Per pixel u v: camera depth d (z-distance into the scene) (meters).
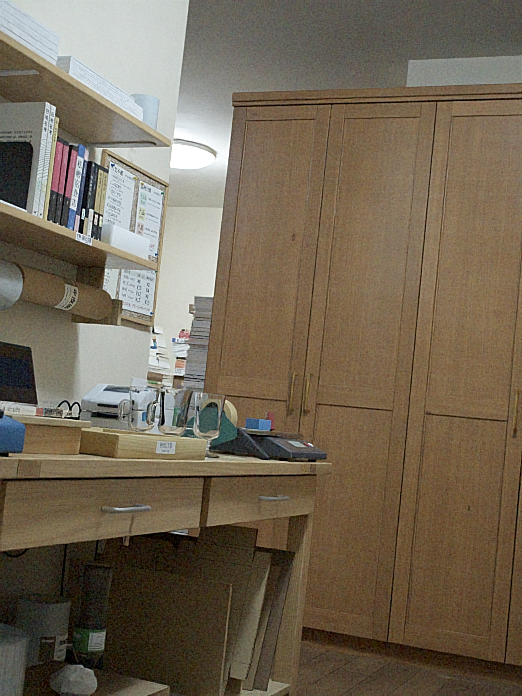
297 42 4.750
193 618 2.619
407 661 3.979
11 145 2.289
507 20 4.268
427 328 4.040
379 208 4.178
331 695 3.403
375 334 4.126
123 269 3.029
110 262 2.678
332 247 4.232
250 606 2.680
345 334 4.175
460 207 4.051
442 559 3.927
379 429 4.077
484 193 4.021
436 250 4.061
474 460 3.922
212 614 2.600
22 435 1.577
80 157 2.412
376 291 4.145
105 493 1.834
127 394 2.670
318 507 4.138
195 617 2.617
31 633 2.500
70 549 2.887
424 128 4.135
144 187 3.111
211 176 7.528
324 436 4.161
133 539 3.084
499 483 3.878
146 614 2.670
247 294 4.360
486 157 4.033
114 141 2.772
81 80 2.375
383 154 4.197
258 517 2.514
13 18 2.155
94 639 2.122
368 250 4.177
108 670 2.694
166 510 2.058
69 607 2.562
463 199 4.050
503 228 3.977
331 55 4.869
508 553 3.829
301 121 4.353
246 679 2.747
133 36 3.018
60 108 2.516
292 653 2.857
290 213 4.326
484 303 3.974
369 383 4.114
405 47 4.675
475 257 4.007
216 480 2.271
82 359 2.879
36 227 2.260
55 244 2.472
